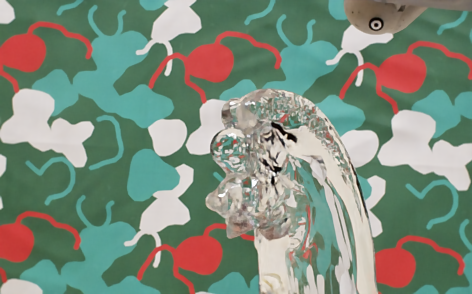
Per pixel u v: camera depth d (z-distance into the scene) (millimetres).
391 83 900
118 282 911
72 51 920
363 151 900
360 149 901
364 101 901
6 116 922
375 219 898
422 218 896
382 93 901
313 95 905
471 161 894
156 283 909
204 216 908
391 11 283
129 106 915
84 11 920
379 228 898
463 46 897
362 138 901
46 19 922
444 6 143
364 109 901
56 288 915
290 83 906
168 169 911
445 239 894
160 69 914
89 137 917
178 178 910
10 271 918
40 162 919
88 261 914
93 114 917
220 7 912
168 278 909
